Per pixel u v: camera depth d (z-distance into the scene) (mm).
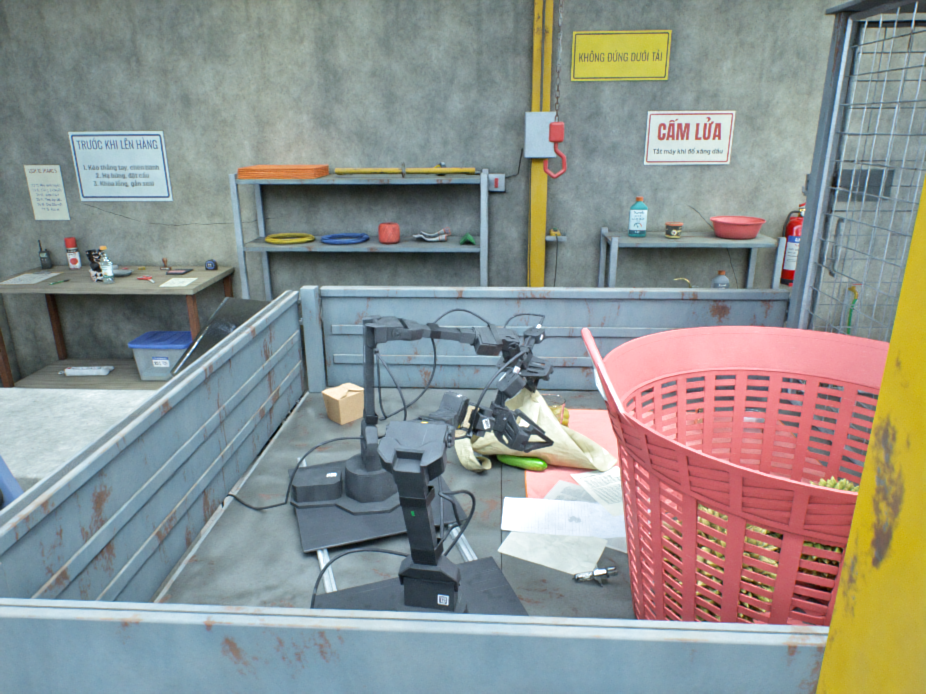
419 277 4228
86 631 753
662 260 4105
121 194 4161
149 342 4032
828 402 1373
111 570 1175
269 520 1579
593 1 3669
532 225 3963
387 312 2278
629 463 1084
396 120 3930
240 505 1642
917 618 276
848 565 331
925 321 273
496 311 2254
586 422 2083
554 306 2237
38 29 3882
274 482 1748
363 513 1550
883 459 302
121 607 762
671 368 1393
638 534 1113
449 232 4009
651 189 3973
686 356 1408
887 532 298
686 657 716
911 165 3846
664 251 4086
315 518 1539
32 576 974
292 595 1326
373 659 742
